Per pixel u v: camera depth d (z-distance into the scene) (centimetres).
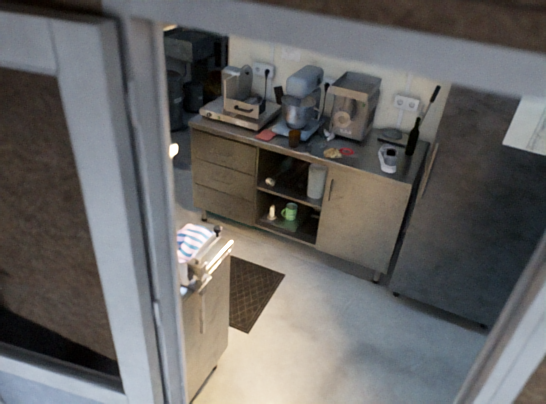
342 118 271.9
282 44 69.7
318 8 64.6
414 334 275.5
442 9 57.9
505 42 56.8
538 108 200.0
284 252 329.8
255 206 318.7
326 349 261.0
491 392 87.3
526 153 211.9
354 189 273.7
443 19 58.5
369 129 302.0
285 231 323.2
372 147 288.5
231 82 290.9
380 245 286.5
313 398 234.5
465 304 270.0
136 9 77.9
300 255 328.4
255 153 292.3
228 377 240.8
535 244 232.4
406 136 301.5
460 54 59.7
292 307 285.8
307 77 273.3
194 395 230.7
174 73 457.0
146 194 101.7
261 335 265.6
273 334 266.9
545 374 79.7
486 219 237.0
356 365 253.5
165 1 74.7
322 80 294.4
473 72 60.1
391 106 301.6
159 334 130.7
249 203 316.8
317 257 328.1
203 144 307.5
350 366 252.7
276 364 249.9
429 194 243.8
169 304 127.6
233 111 292.4
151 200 103.5
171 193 107.9
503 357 81.8
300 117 281.7
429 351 265.7
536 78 57.3
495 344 88.8
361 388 241.7
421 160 278.8
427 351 265.6
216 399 229.8
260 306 283.8
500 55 57.7
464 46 59.0
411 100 289.7
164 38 463.8
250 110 282.8
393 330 276.8
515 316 81.2
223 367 245.6
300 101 285.4
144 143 94.7
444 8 57.8
